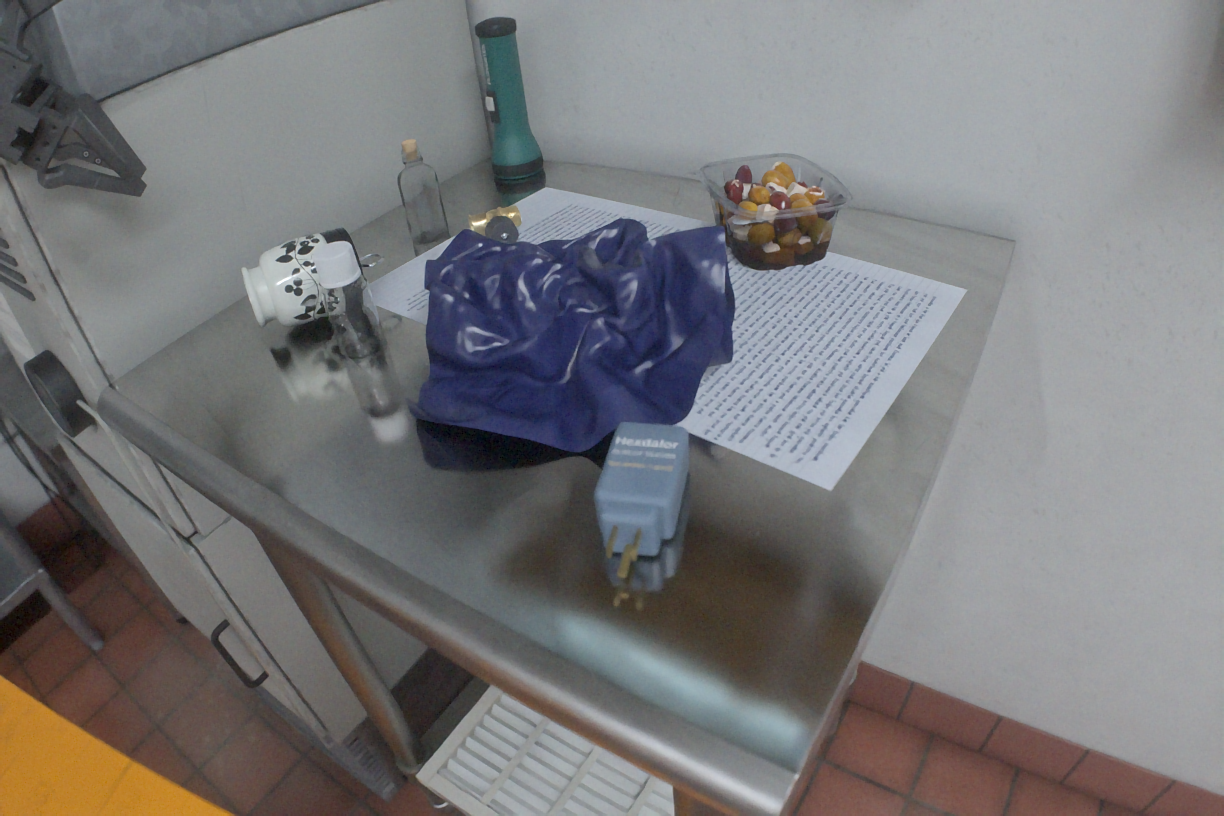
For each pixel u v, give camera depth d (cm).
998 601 91.7
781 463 42.8
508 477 44.2
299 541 42.4
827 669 32.1
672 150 80.6
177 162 59.1
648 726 31.1
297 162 70.0
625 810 90.8
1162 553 73.0
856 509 39.5
